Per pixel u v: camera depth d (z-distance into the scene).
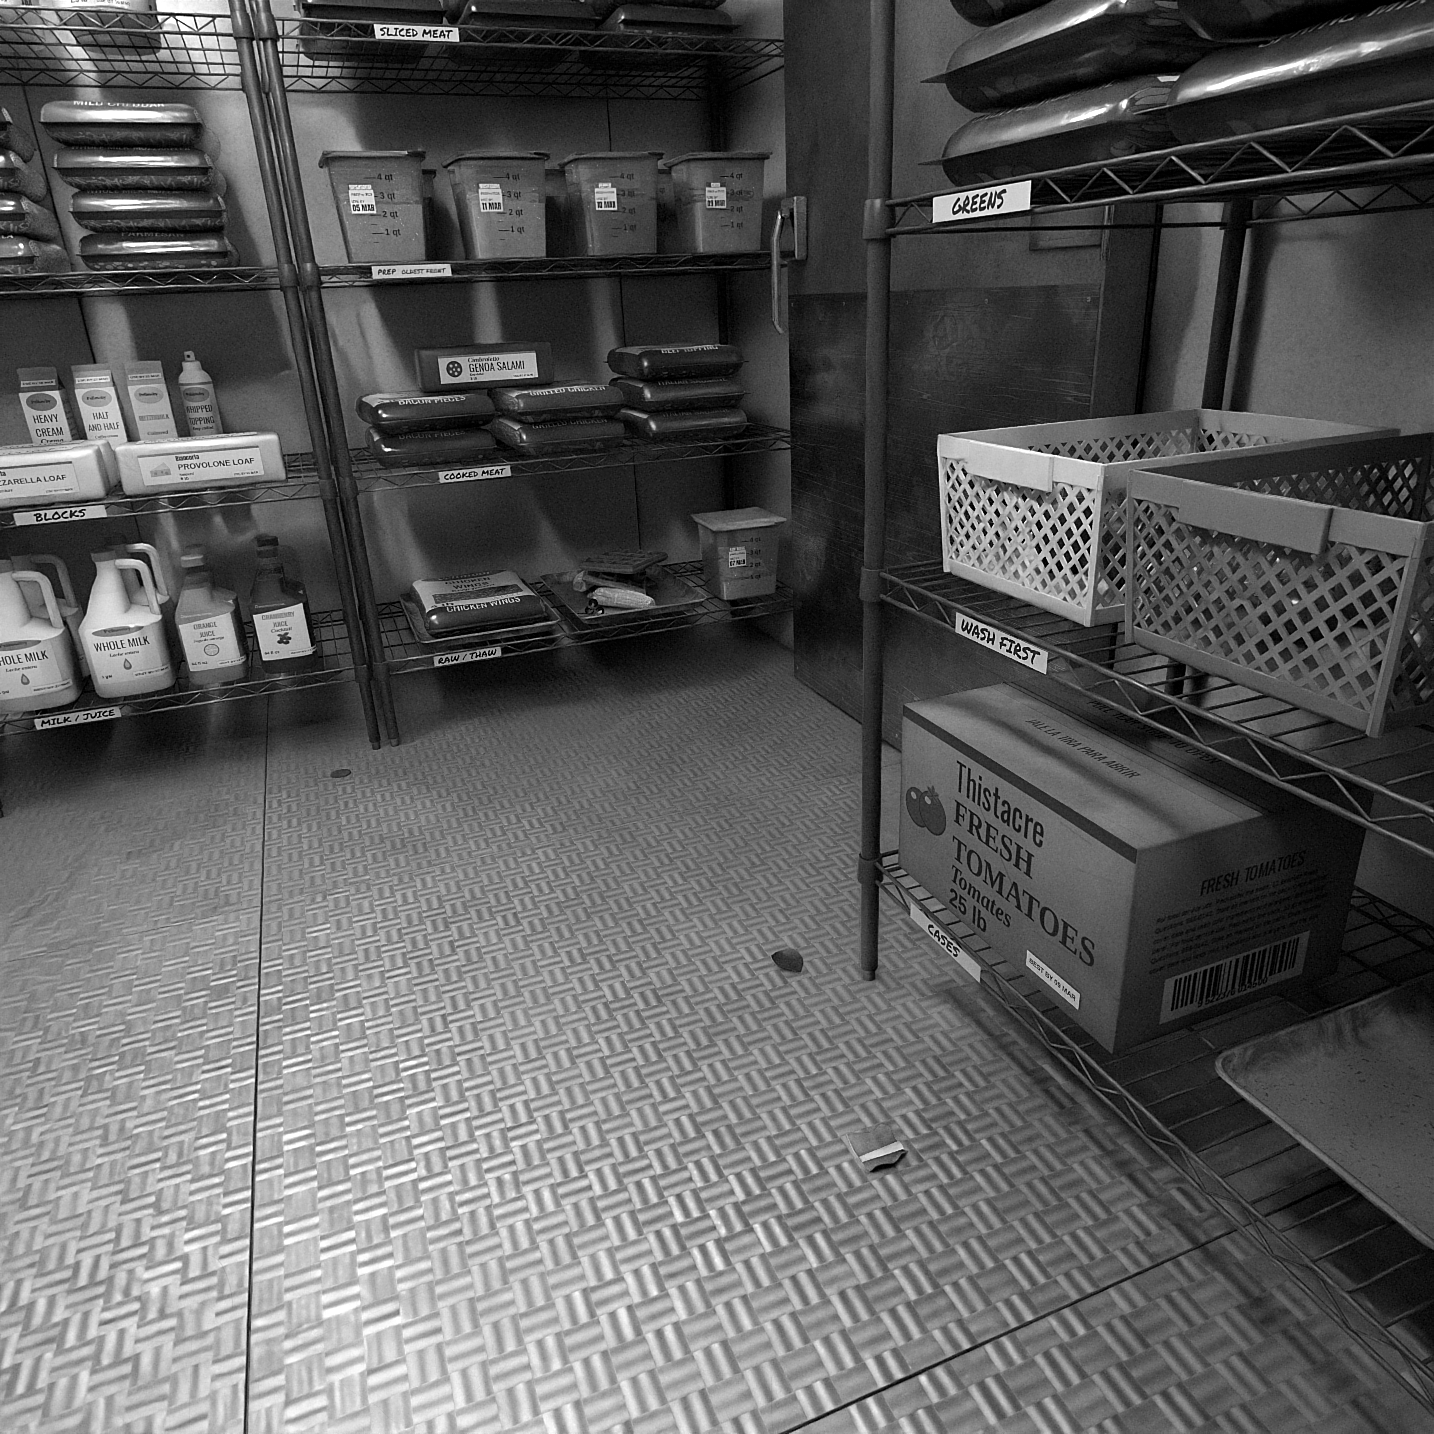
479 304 2.573
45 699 2.051
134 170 1.843
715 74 2.430
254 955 1.587
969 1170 1.145
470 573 2.658
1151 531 0.888
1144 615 0.921
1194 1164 1.140
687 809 1.978
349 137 2.352
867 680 1.289
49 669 2.037
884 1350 0.955
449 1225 1.106
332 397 2.030
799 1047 1.343
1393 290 1.134
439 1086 1.303
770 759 2.173
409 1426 0.909
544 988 1.481
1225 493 0.797
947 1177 1.137
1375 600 0.934
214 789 2.151
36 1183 1.184
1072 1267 1.027
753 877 1.738
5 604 2.003
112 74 2.158
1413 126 0.684
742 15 2.440
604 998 1.454
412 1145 1.213
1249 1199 1.094
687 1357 0.957
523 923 1.638
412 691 2.650
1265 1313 0.973
